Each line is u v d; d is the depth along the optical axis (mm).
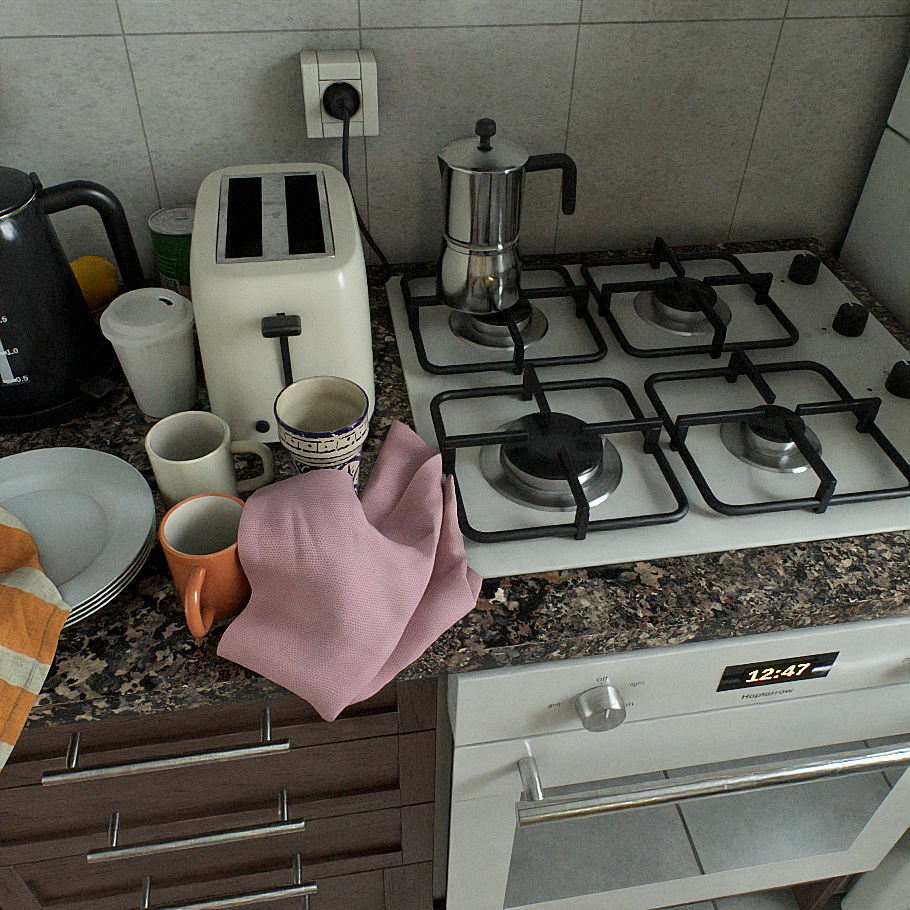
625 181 1132
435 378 955
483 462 850
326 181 896
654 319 1049
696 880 1104
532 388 887
